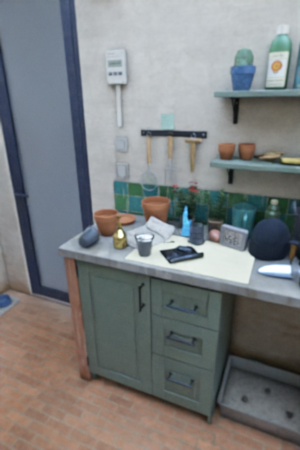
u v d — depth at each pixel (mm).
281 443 1482
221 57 1430
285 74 1280
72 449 1468
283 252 1340
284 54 1254
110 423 1583
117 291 1481
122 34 1574
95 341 1676
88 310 1609
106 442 1495
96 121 1807
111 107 1738
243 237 1398
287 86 1364
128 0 1507
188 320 1366
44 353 2031
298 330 1748
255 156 1498
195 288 1292
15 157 2174
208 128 1565
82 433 1537
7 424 1586
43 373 1880
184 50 1483
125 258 1384
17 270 2592
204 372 1434
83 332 1682
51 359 1983
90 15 1606
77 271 1536
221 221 1594
